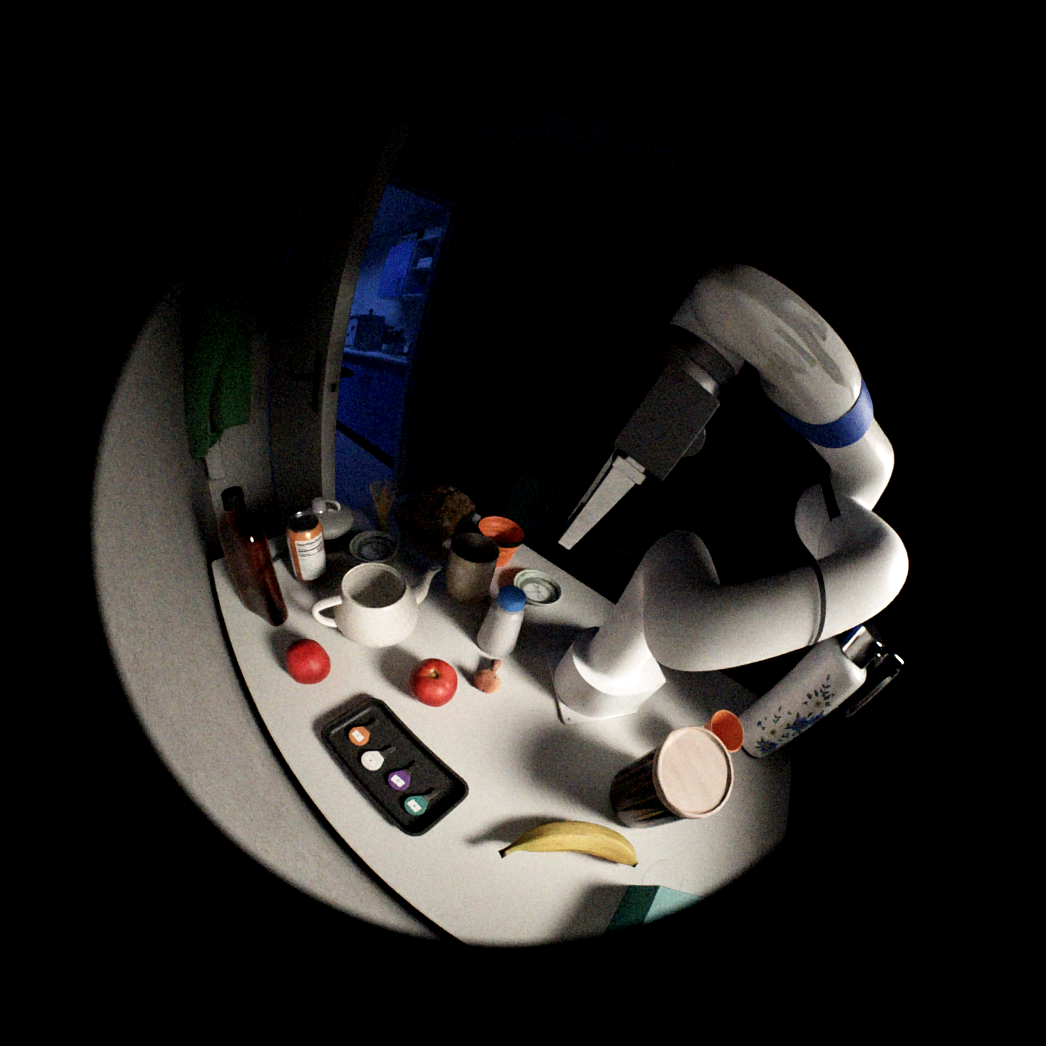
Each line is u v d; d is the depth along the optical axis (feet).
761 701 1.119
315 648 1.028
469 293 5.364
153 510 0.512
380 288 7.766
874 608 0.358
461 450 8.102
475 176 3.289
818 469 5.265
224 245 0.825
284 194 1.601
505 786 0.898
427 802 0.758
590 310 6.473
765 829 0.604
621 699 1.135
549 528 3.043
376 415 7.945
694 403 0.625
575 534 1.006
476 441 8.392
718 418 6.899
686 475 8.006
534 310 6.950
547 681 1.392
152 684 0.224
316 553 1.384
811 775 1.881
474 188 3.510
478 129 2.233
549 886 0.533
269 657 1.030
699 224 3.601
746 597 0.558
